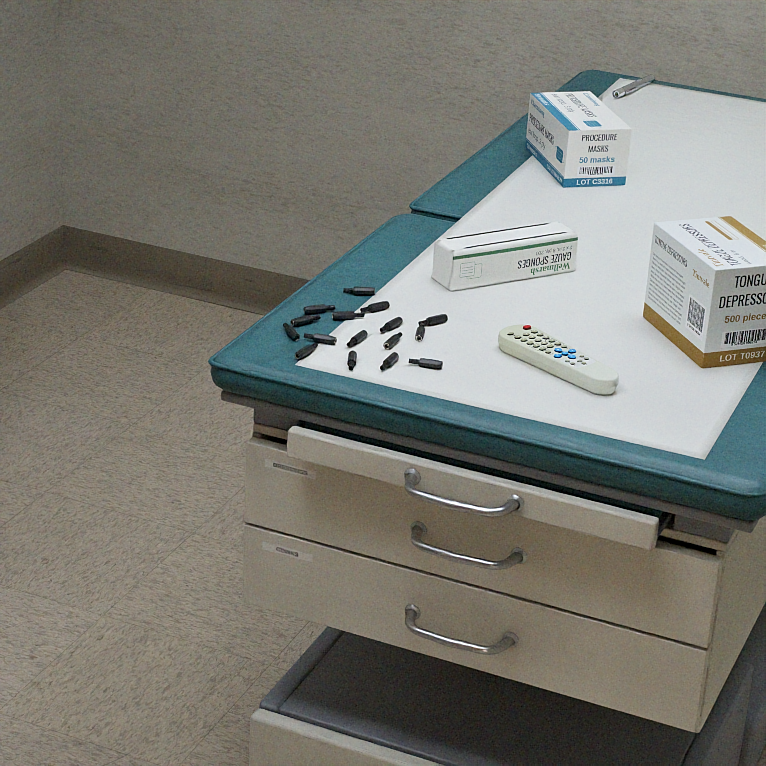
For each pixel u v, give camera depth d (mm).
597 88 3393
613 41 3756
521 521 2262
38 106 4253
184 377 4007
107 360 4060
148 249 4385
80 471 3623
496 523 2277
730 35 3659
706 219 2461
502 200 2860
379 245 2674
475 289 2551
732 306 2340
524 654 2332
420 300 2509
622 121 2936
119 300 4343
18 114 4186
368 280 2560
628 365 2363
